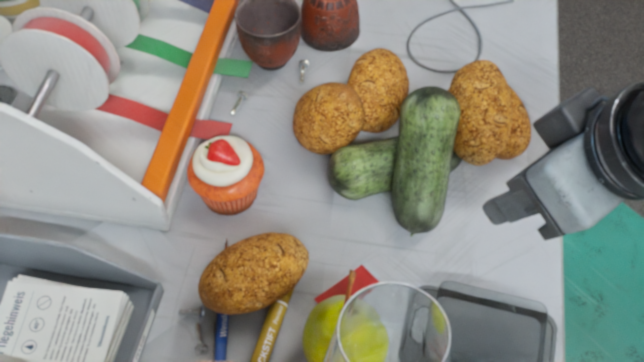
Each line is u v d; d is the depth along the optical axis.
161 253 0.709
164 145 0.725
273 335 0.642
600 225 0.855
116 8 0.762
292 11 0.835
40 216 0.736
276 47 0.806
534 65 0.857
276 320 0.649
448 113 0.651
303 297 0.679
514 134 0.725
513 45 0.878
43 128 0.622
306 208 0.739
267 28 0.864
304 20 0.861
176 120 0.745
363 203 0.742
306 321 0.607
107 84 0.715
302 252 0.641
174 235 0.721
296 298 0.679
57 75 0.712
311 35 0.864
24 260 0.681
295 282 0.638
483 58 0.865
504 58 0.865
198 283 0.646
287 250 0.631
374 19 0.908
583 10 2.265
